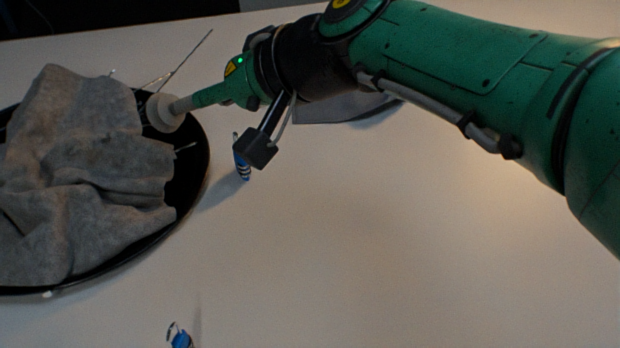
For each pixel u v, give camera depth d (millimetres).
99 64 795
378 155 643
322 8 906
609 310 490
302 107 711
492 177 614
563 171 221
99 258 516
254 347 470
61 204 515
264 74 440
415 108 707
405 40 324
